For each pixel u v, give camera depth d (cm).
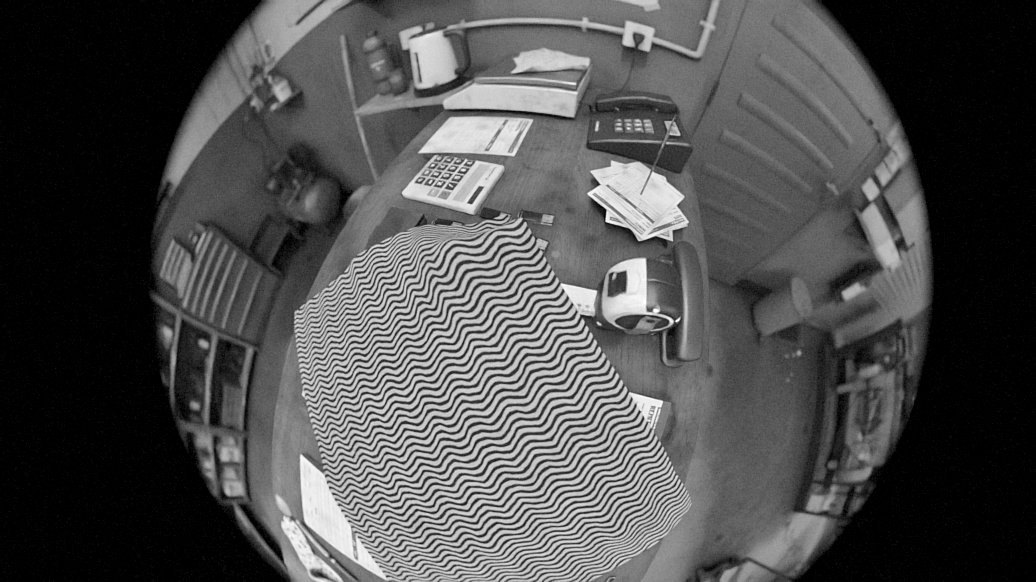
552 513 17.0
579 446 20.4
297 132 89.4
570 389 23.0
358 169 125.5
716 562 45.4
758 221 82.1
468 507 17.2
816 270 82.6
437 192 33.1
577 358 24.6
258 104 50.5
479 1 37.2
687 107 56.0
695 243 32.2
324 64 48.8
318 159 117.8
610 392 22.8
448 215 33.2
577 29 44.1
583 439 20.7
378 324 25.8
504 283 24.4
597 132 39.7
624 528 14.8
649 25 36.2
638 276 20.4
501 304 24.5
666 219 30.8
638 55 46.7
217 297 54.4
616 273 21.8
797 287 86.4
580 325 25.9
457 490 18.1
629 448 20.1
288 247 143.4
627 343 25.9
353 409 20.8
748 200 76.0
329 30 32.6
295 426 17.8
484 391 22.7
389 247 28.1
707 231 102.6
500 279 24.1
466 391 22.8
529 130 43.2
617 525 15.2
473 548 13.9
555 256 30.5
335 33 35.5
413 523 14.7
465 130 43.5
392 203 34.6
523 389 22.9
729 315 125.1
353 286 27.4
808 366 103.6
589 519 16.4
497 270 23.8
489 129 43.4
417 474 18.3
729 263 116.1
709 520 67.1
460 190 33.5
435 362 24.1
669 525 15.4
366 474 17.2
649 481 18.2
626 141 36.8
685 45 37.4
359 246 30.9
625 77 55.2
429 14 40.0
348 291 27.5
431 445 20.1
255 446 59.4
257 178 91.3
